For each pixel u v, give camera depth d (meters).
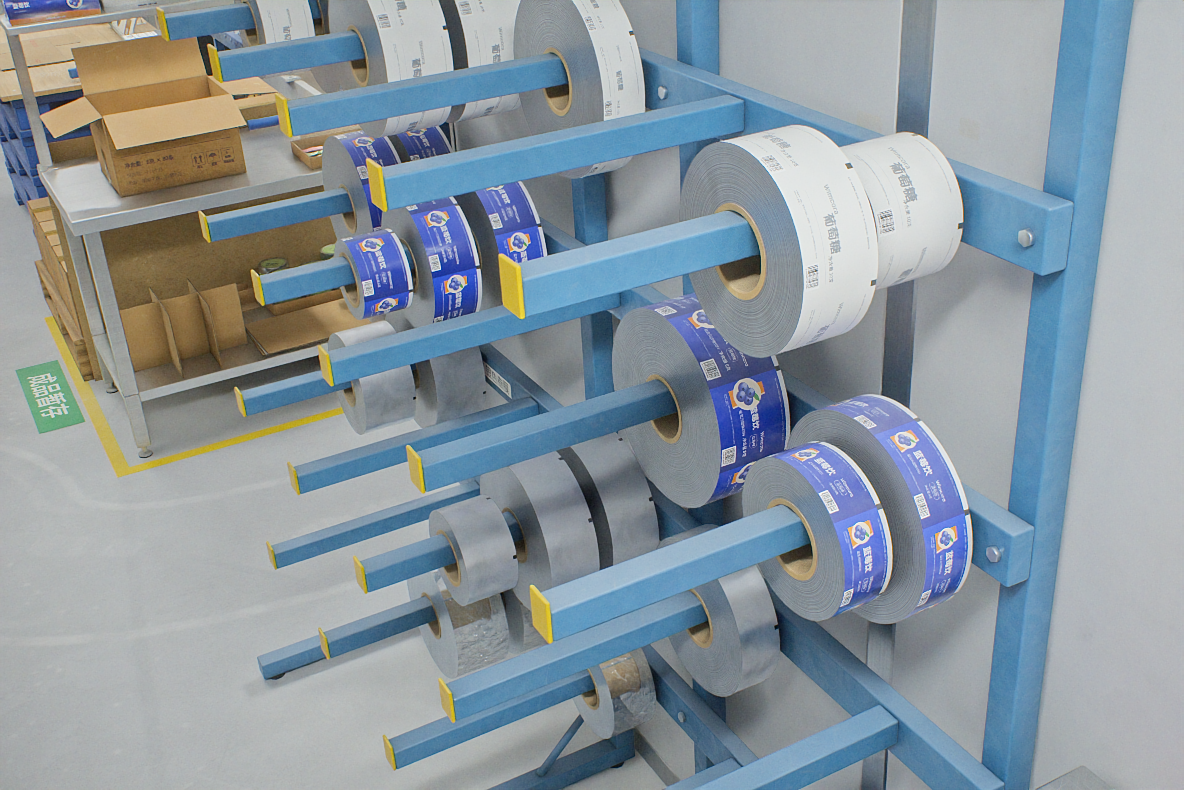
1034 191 1.197
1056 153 1.173
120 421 3.956
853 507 1.331
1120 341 1.240
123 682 2.888
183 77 3.737
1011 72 1.270
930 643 1.638
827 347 1.662
